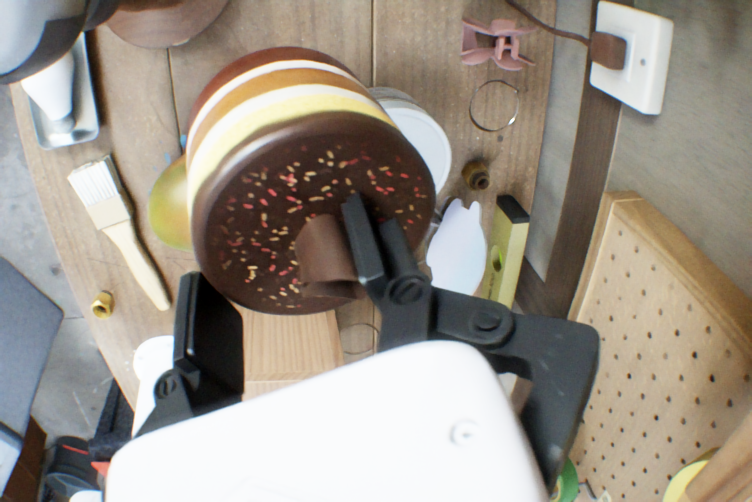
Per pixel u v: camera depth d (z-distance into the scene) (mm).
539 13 443
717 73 254
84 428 1889
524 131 523
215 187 134
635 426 347
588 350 97
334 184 147
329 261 139
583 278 420
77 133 414
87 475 1792
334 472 77
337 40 429
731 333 234
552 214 542
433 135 425
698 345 273
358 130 138
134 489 88
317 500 75
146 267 509
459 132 510
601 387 404
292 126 132
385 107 406
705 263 286
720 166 272
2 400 1018
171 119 438
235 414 94
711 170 283
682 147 311
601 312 402
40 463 1721
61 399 1754
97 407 1817
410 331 110
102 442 1315
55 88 341
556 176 522
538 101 504
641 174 370
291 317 506
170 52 400
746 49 219
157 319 572
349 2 409
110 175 435
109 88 402
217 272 155
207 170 138
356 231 138
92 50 375
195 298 148
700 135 288
